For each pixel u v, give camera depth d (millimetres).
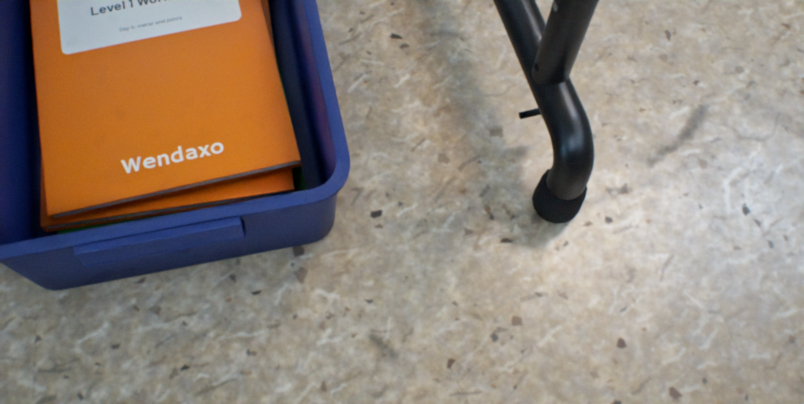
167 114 704
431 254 699
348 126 752
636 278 697
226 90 717
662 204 729
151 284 678
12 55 720
